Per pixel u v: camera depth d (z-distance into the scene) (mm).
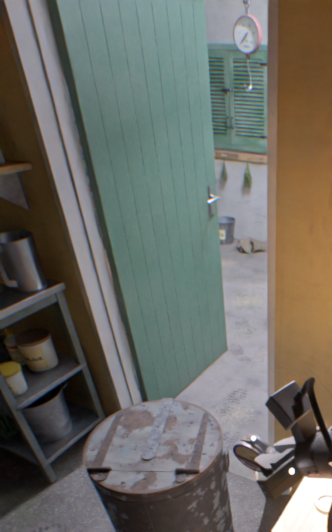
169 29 1521
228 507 1582
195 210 2085
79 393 2197
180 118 1756
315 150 1005
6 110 1252
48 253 1610
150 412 1453
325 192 1065
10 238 1509
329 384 1486
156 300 2040
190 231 2108
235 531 1839
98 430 1369
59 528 1777
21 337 1751
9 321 1488
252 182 4308
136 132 1563
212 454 1323
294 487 1957
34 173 1377
